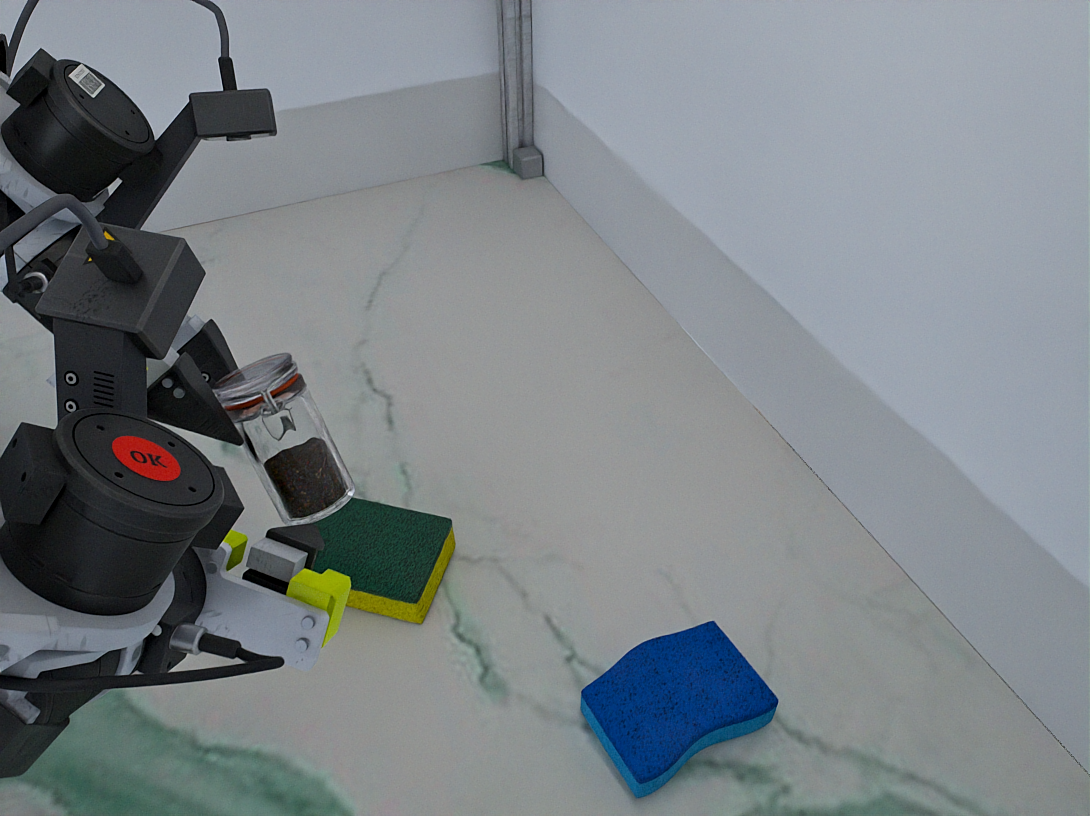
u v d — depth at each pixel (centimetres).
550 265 89.5
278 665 33.4
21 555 27.2
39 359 79.4
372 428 72.1
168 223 95.1
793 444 69.4
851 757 51.1
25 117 42.5
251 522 64.9
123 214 47.2
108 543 26.9
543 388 75.5
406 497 66.5
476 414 73.2
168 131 46.7
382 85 94.9
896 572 60.8
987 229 46.0
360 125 96.8
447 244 92.7
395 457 69.6
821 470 66.7
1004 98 42.9
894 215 52.0
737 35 61.3
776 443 70.2
